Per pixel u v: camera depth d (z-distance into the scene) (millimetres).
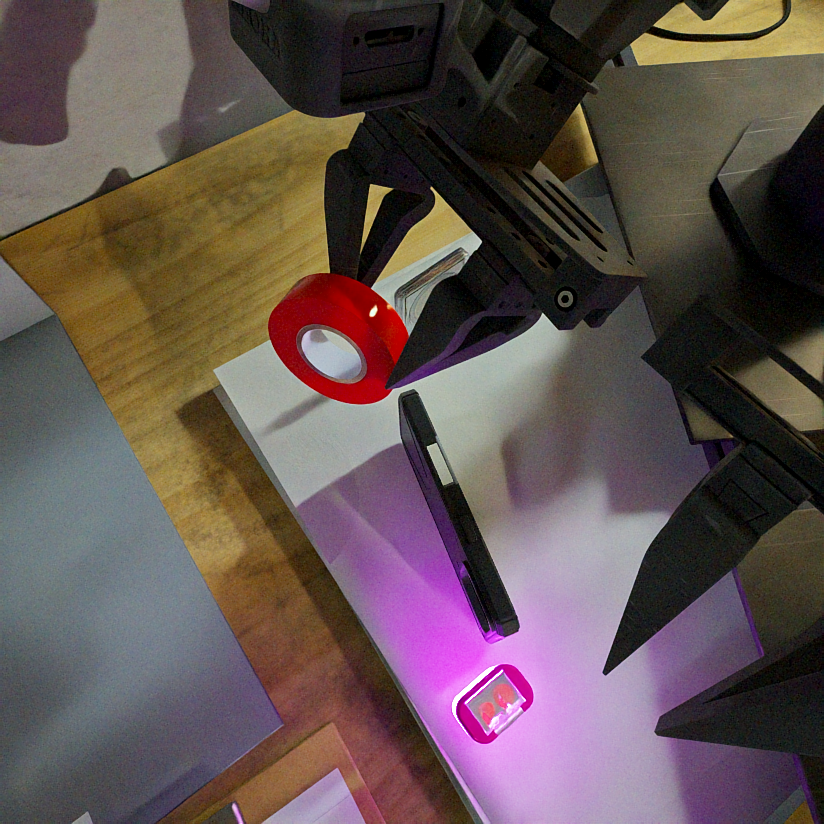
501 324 246
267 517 442
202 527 439
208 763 369
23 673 390
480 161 191
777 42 686
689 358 164
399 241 281
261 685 388
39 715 380
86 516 436
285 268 542
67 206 574
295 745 378
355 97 143
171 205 575
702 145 505
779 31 695
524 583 393
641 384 458
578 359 467
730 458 167
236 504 446
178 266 543
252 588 420
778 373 410
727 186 473
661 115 521
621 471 427
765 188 472
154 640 399
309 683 394
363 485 422
